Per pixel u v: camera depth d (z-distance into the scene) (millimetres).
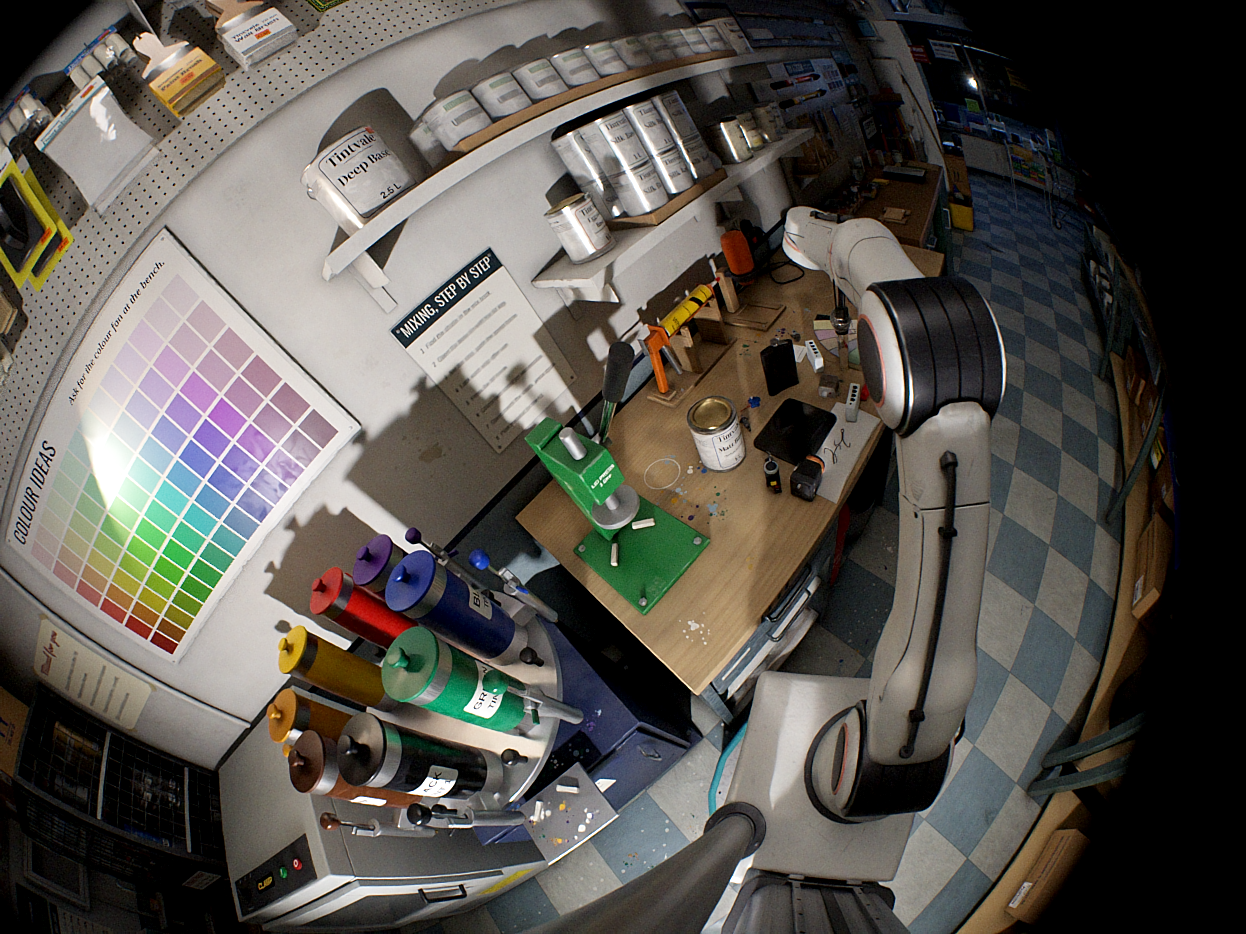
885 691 201
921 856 492
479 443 1021
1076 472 555
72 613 593
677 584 762
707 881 143
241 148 455
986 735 567
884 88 907
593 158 697
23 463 420
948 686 154
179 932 904
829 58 819
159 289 500
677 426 1003
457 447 996
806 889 260
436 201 708
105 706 706
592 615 1569
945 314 127
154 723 824
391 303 767
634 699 1089
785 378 840
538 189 788
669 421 1029
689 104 803
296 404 755
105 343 472
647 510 891
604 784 926
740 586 683
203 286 551
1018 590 698
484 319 881
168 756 868
